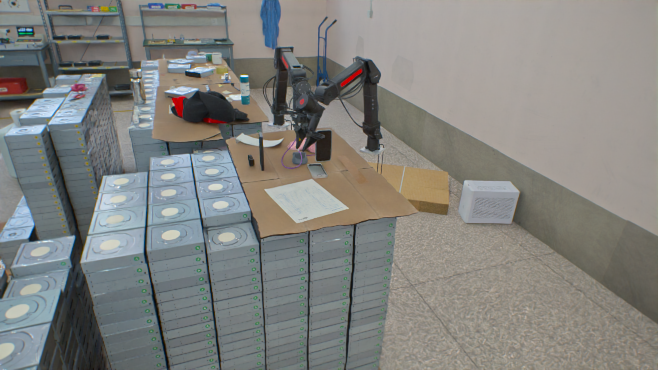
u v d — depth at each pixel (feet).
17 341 3.642
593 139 8.712
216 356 5.108
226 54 19.677
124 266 4.154
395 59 15.946
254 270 4.732
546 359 7.120
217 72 11.216
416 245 9.982
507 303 8.310
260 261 4.724
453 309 8.102
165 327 4.660
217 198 5.190
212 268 4.517
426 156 14.736
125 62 19.553
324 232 4.847
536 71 9.851
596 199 8.821
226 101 7.631
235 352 5.186
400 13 15.200
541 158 10.033
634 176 8.019
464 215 10.901
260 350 5.321
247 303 4.901
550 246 10.100
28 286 4.452
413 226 10.736
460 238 10.320
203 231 4.755
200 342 4.928
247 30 21.221
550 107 9.609
